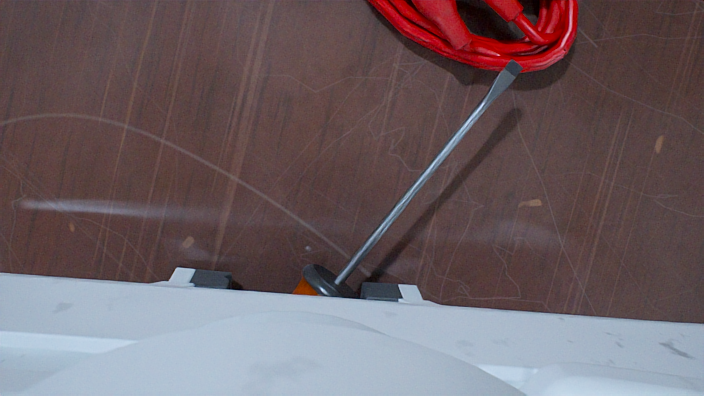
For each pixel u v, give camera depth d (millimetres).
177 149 235
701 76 241
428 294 243
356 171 238
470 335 167
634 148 242
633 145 242
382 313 175
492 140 239
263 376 70
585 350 164
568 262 244
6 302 162
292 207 239
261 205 238
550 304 245
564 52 227
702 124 242
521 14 221
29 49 231
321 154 237
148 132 235
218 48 233
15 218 235
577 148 241
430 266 242
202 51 233
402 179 239
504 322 177
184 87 234
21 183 234
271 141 236
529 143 240
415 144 239
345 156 238
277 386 68
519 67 216
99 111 233
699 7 239
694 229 245
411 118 238
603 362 159
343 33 235
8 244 236
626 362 160
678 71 240
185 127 235
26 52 231
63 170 234
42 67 231
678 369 159
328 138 237
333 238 240
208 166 236
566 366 124
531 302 245
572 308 245
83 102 233
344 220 240
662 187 243
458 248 242
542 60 227
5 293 167
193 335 81
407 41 236
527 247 243
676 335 178
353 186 239
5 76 231
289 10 233
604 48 239
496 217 242
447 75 237
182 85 234
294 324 83
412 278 242
